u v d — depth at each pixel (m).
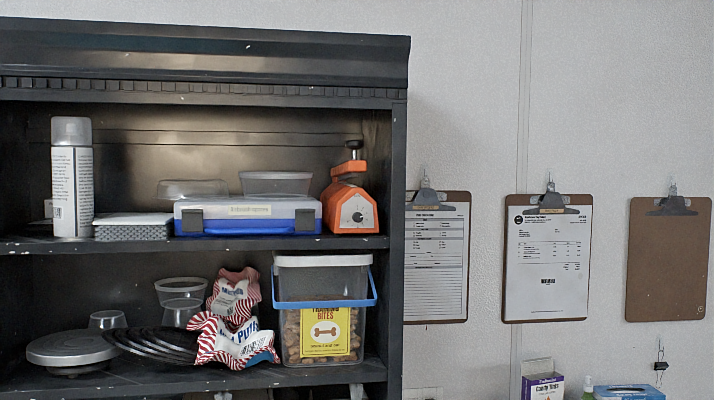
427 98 1.441
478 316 1.509
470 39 1.448
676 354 1.618
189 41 0.995
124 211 1.313
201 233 1.091
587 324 1.564
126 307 1.330
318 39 1.029
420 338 1.486
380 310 1.210
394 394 1.121
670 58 1.545
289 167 1.369
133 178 1.311
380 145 1.204
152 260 1.332
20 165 1.221
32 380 1.072
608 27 1.508
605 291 1.565
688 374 1.629
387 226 1.148
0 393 1.020
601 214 1.546
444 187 1.466
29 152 1.270
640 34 1.525
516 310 1.509
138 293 1.332
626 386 1.524
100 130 1.275
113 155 1.300
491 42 1.458
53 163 1.043
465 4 1.439
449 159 1.463
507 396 1.540
